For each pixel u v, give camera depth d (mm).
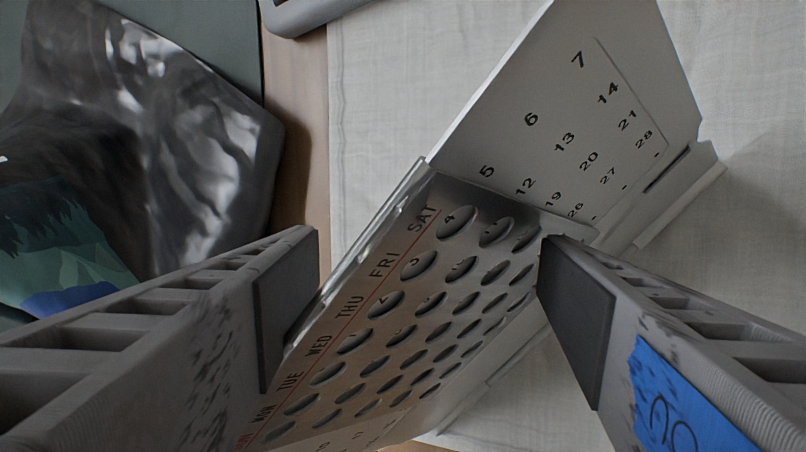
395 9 186
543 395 177
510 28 168
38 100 288
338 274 70
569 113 74
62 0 266
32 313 188
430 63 182
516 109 65
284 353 76
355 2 185
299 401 97
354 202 204
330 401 102
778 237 141
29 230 193
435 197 67
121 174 238
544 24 56
